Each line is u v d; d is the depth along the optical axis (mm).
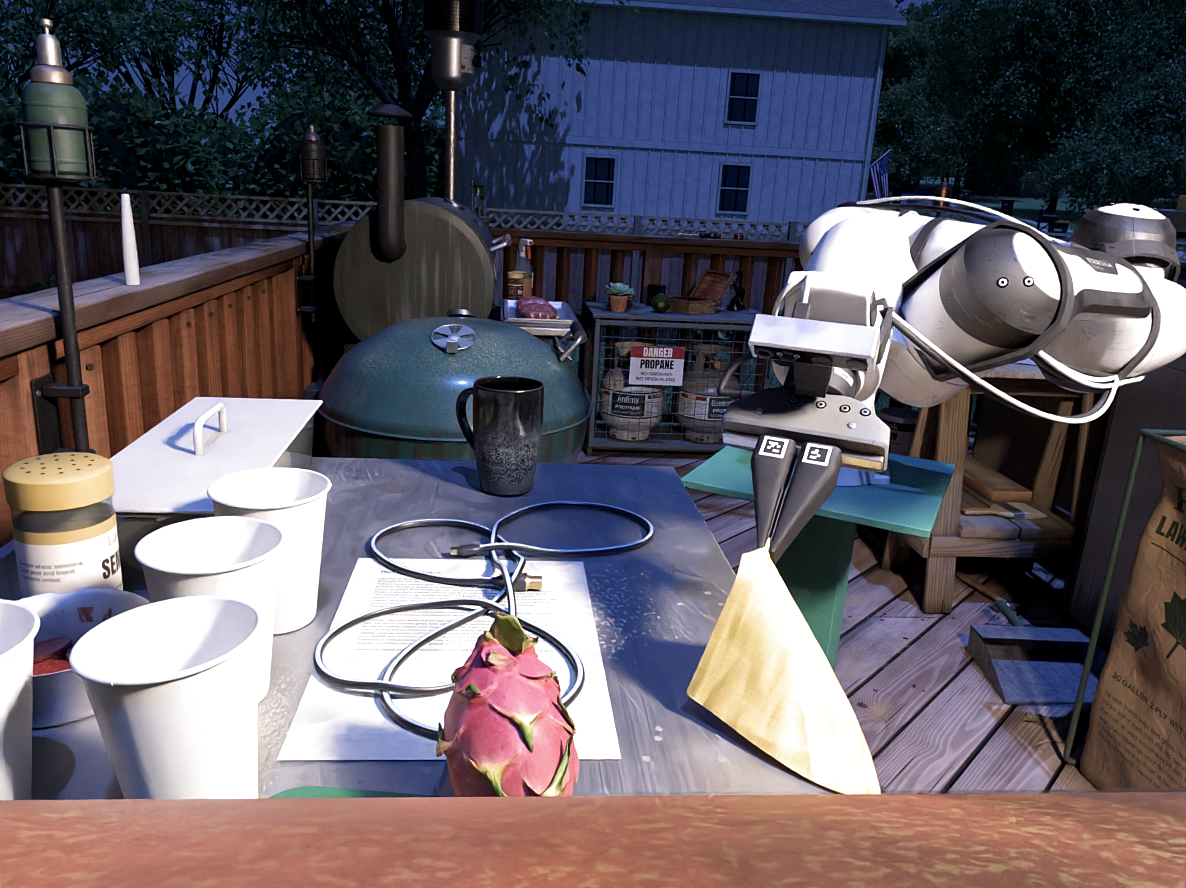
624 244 4365
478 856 117
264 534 599
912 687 2303
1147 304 774
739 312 4250
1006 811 150
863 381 700
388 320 2618
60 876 108
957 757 2020
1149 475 2343
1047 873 115
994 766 1993
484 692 463
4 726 436
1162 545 1767
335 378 1744
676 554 861
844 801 162
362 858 116
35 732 543
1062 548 2721
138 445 852
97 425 1462
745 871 113
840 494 1222
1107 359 830
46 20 1134
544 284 11694
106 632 459
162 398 1745
